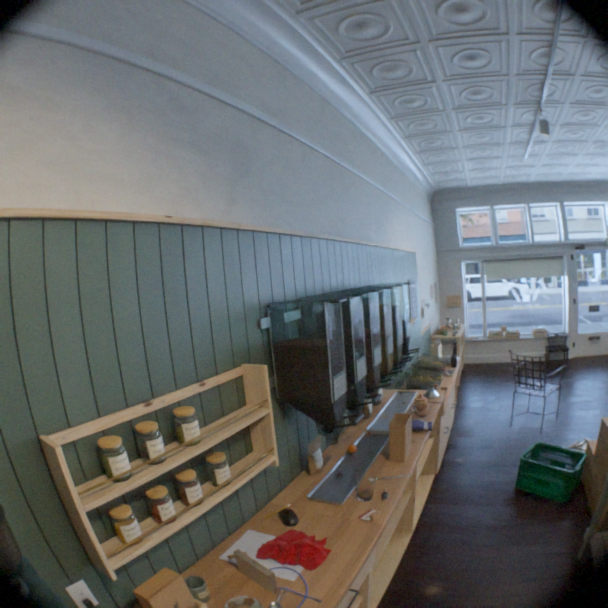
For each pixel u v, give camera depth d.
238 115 1.437
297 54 1.821
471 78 2.128
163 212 1.089
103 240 0.854
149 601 0.563
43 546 0.558
